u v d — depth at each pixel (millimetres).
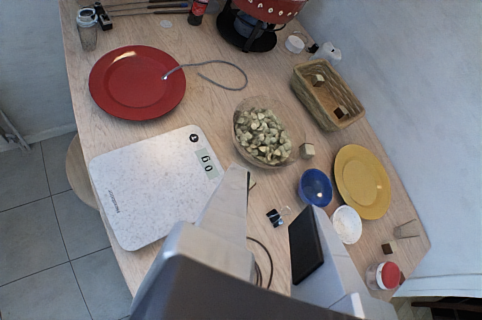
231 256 52
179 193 435
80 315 841
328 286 74
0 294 764
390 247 547
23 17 559
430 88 567
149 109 479
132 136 462
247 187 95
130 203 397
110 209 381
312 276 84
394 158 719
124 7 587
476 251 549
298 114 640
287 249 483
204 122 531
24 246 857
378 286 483
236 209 75
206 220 64
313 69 694
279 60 704
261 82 639
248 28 645
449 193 589
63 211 980
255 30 597
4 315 746
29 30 598
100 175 396
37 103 860
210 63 605
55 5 578
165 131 491
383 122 720
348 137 678
